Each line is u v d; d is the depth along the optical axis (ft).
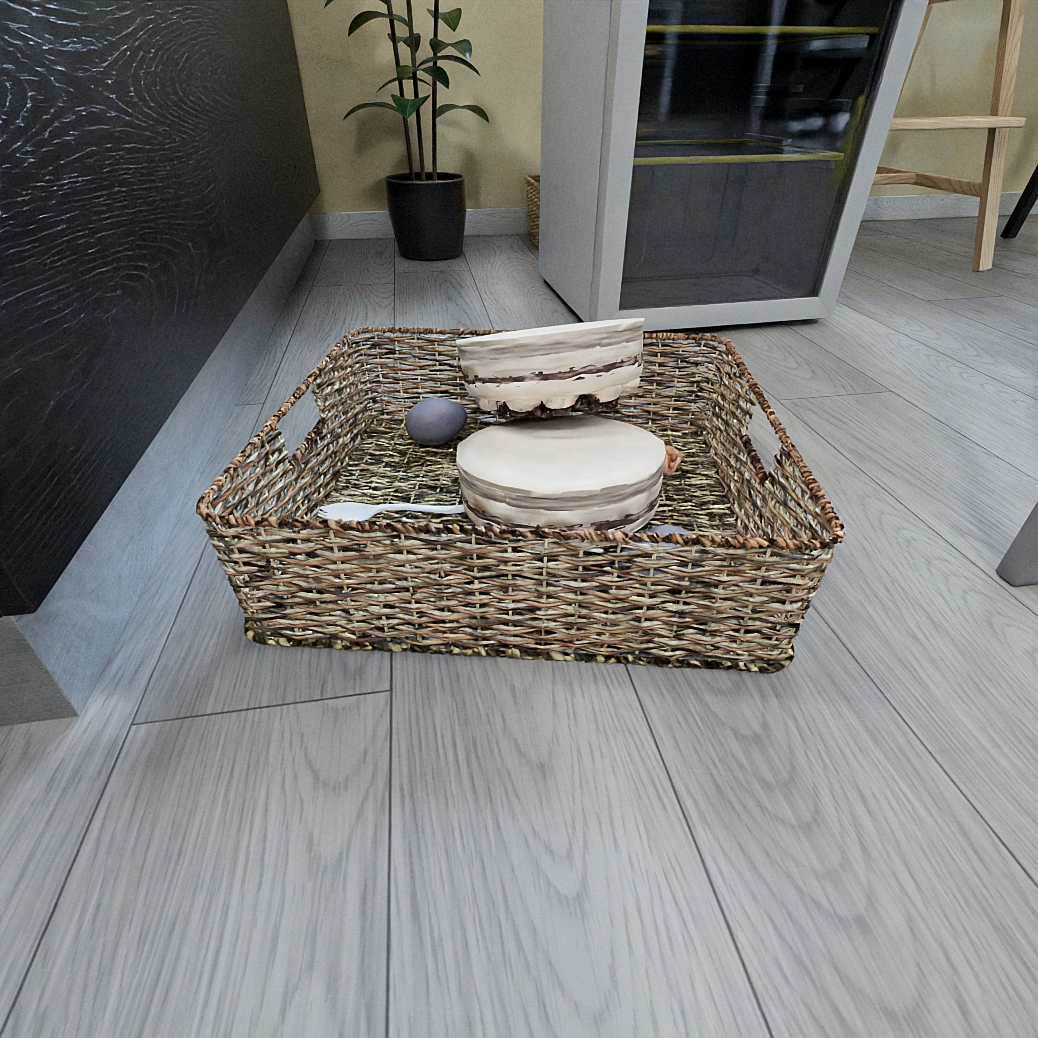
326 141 5.581
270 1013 1.028
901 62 3.124
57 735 1.461
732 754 1.419
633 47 2.846
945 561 1.991
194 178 2.323
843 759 1.410
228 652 1.670
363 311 4.145
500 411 2.140
